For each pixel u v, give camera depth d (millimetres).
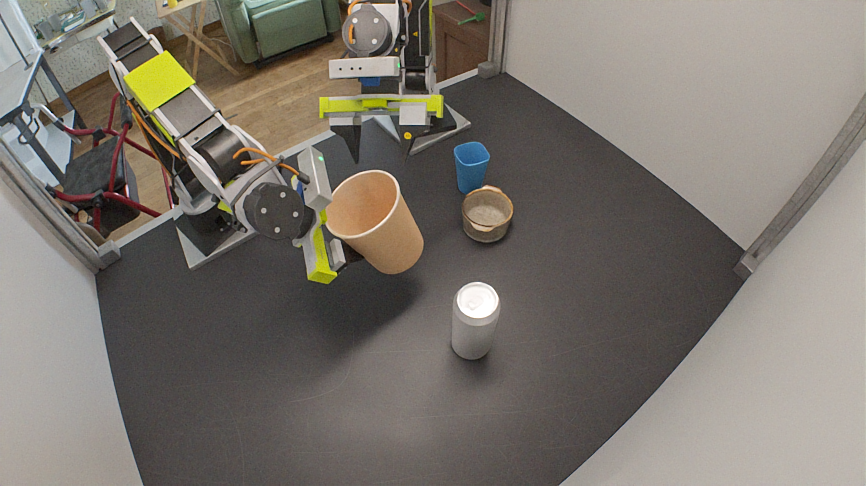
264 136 2313
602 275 754
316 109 2449
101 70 2934
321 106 605
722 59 629
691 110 744
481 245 804
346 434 594
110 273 779
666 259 770
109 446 502
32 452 330
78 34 2182
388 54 559
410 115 577
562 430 587
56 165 1778
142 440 569
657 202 862
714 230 811
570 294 733
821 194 541
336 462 567
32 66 1755
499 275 762
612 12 780
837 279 211
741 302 563
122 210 1409
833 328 165
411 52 841
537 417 603
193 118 451
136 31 454
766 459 130
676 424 318
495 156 956
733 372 294
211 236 796
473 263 780
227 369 656
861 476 68
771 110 592
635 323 691
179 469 546
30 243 553
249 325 708
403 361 667
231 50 3056
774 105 582
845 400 106
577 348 669
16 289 459
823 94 491
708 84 681
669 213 842
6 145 511
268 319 716
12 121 1447
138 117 487
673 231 812
